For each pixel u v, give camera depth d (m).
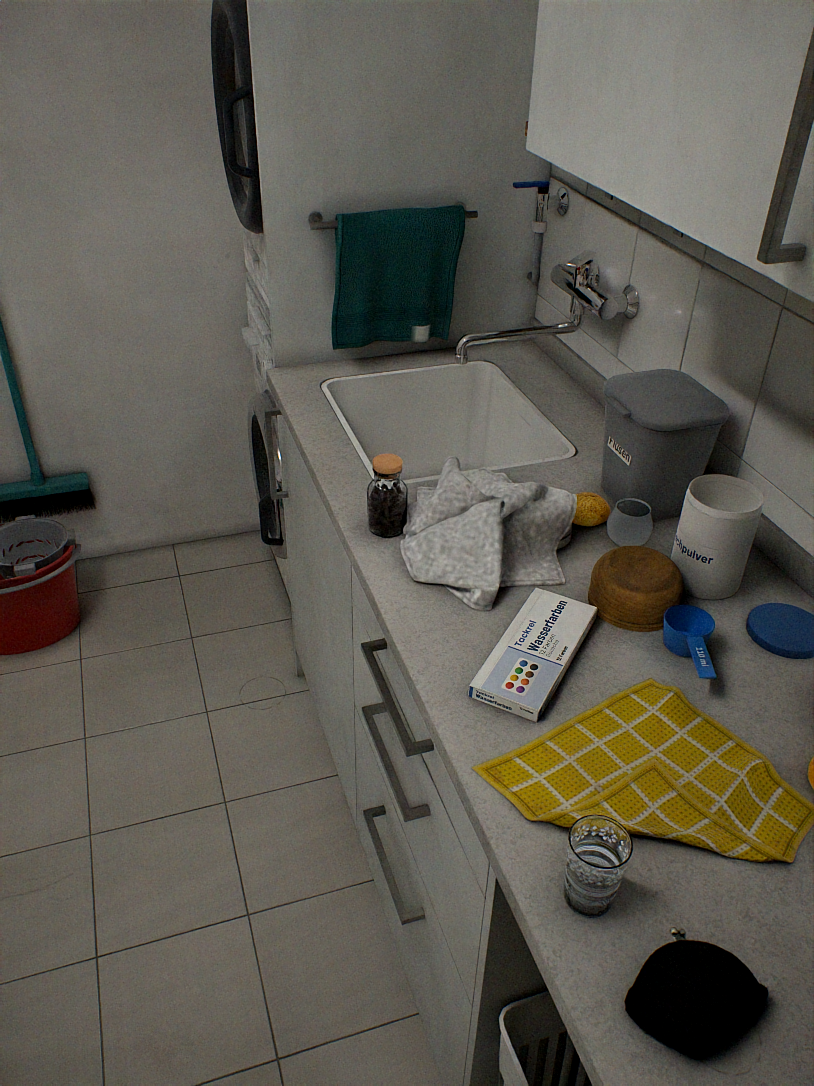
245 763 2.181
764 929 0.877
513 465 1.592
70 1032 1.658
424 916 1.409
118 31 2.082
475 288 1.944
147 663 2.457
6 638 2.431
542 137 1.139
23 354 2.423
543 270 1.958
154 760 2.182
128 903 1.872
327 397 1.794
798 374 1.270
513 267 1.944
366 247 1.734
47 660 2.458
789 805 0.997
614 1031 0.794
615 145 0.985
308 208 1.735
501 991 1.180
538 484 1.352
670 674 1.166
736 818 0.980
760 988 0.800
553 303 1.940
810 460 1.276
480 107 1.731
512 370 1.914
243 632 2.569
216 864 1.952
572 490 1.527
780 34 0.731
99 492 2.724
